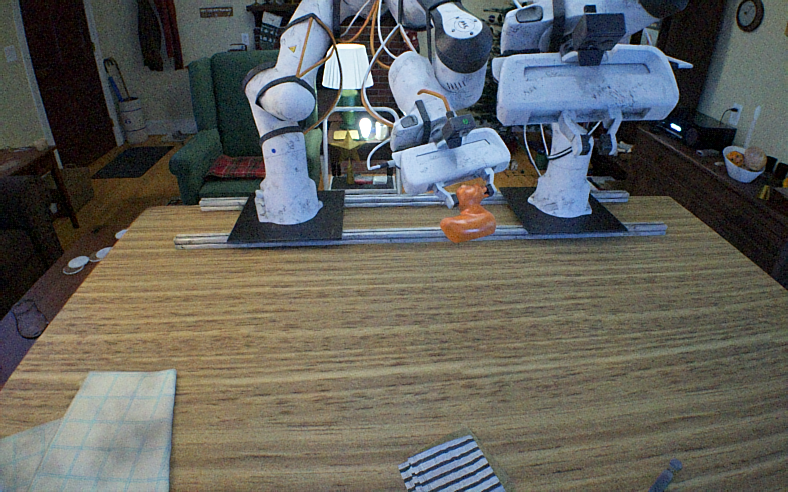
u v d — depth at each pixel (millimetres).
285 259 1074
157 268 1026
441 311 917
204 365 770
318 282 995
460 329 870
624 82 453
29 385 696
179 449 621
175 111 4485
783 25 1819
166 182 3516
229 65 2613
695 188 2017
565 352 820
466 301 947
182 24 4055
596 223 1197
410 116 736
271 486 582
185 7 3978
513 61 474
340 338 841
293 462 616
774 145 1959
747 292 986
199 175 2393
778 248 1536
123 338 817
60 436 615
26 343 1291
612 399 722
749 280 1029
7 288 1803
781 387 727
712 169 1904
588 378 764
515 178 3728
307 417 685
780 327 873
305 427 669
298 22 976
